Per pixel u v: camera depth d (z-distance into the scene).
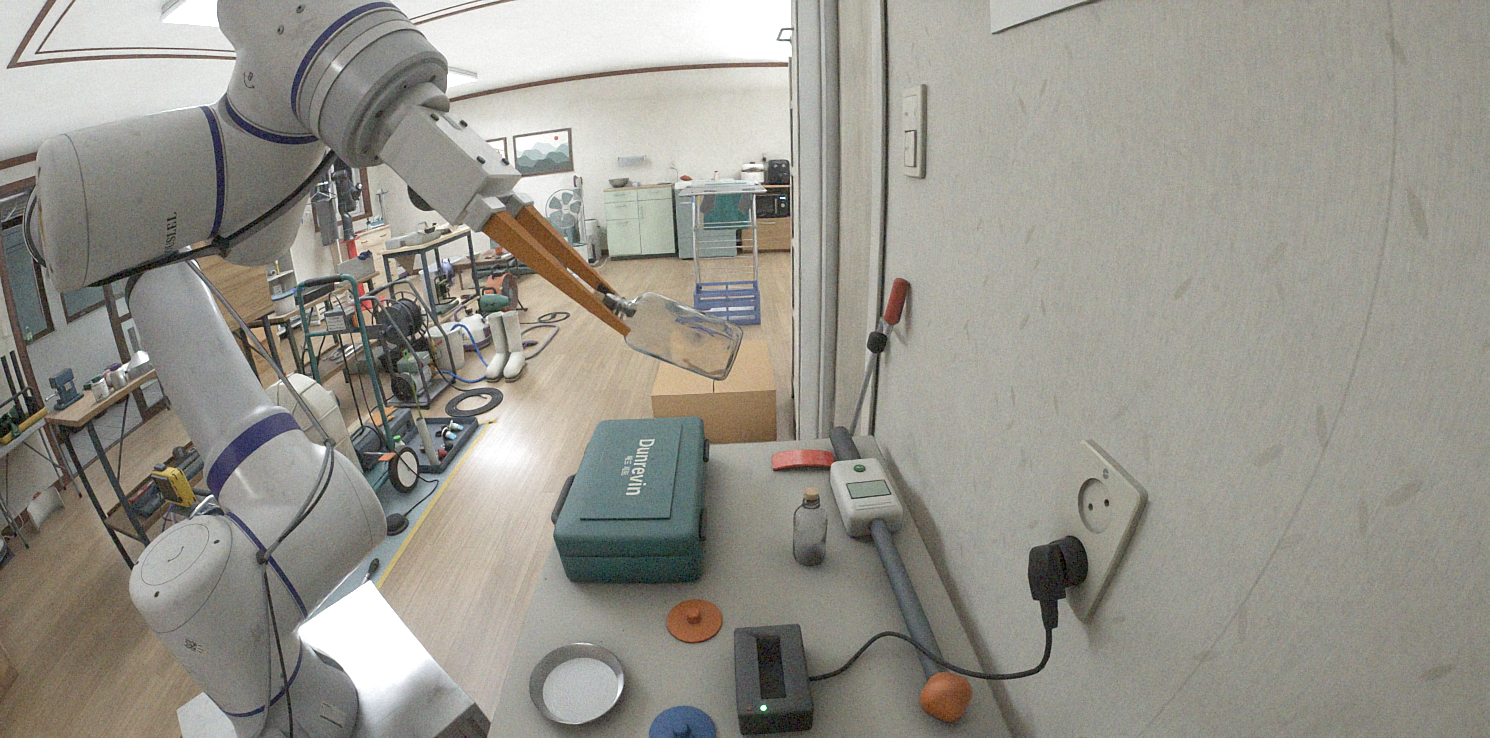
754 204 3.871
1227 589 0.177
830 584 0.542
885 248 0.789
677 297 4.301
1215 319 0.198
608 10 2.981
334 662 0.434
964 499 0.530
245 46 0.172
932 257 0.600
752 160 5.966
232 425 0.376
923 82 0.561
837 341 1.819
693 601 0.517
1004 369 0.440
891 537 0.569
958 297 0.534
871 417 0.902
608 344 3.299
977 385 0.498
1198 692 0.178
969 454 0.519
